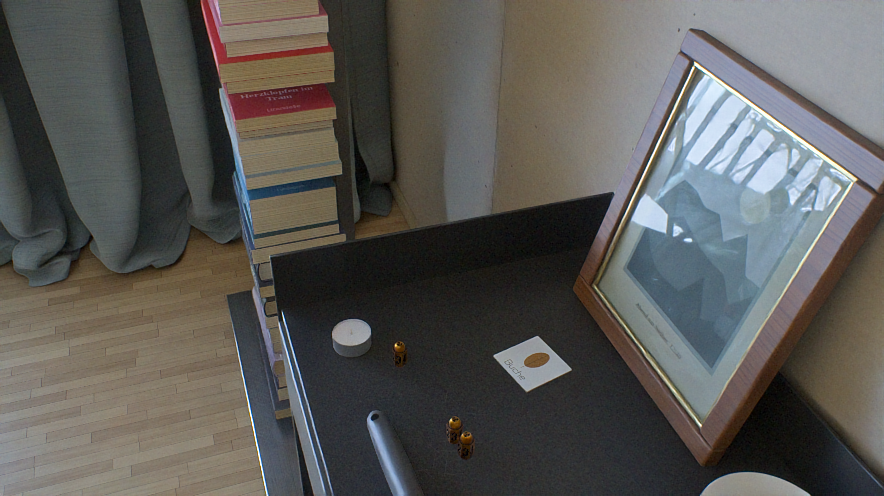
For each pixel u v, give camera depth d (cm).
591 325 83.1
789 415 68.0
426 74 154.5
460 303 85.4
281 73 100.8
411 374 77.1
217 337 156.2
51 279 167.8
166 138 181.6
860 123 57.6
